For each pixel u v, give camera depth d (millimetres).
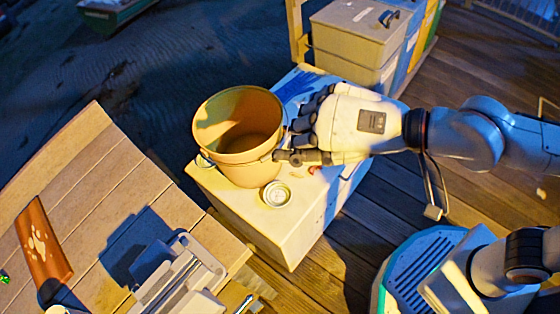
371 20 1105
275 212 866
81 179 633
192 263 360
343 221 1361
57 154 627
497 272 531
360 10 1165
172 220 538
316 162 418
